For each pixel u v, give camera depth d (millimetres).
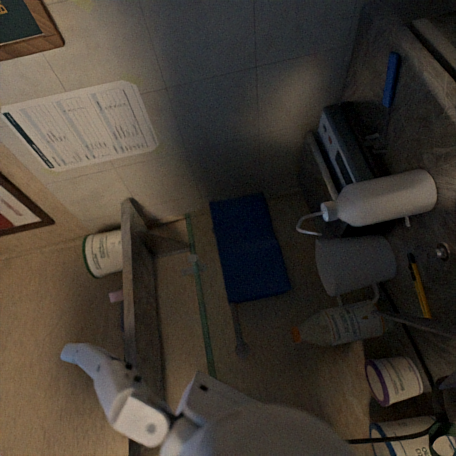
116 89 689
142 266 934
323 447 67
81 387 903
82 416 867
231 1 587
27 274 1104
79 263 1099
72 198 957
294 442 60
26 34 564
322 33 670
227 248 977
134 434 130
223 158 931
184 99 742
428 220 558
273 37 658
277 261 934
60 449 835
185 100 745
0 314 1043
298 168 1034
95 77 660
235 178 1018
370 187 525
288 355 876
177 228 1119
